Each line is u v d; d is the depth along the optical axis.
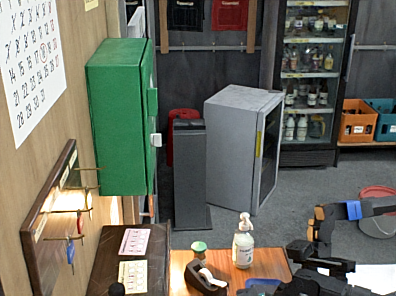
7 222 0.445
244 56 4.050
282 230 3.087
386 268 1.456
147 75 0.888
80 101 0.788
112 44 0.997
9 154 0.453
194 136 2.769
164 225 0.993
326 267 0.962
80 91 0.789
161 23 3.791
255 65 4.095
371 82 4.254
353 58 4.127
